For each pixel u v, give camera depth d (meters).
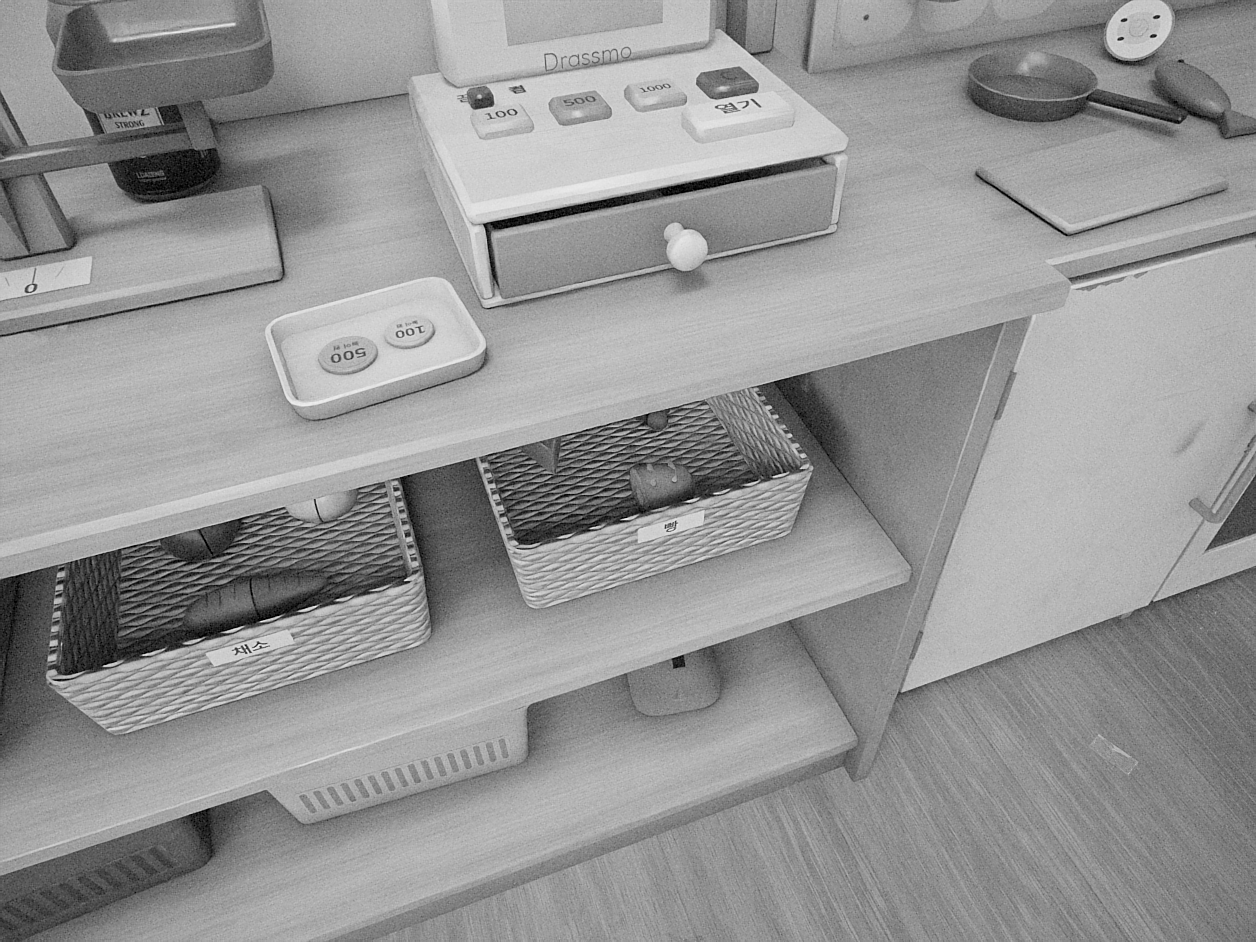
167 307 0.509
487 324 0.493
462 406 0.446
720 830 0.924
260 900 0.810
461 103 0.546
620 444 0.812
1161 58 0.829
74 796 0.597
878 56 0.835
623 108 0.537
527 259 0.482
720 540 0.712
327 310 0.485
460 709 0.637
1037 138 0.722
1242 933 0.847
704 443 0.811
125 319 0.502
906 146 0.717
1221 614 1.099
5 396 0.457
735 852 0.908
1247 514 1.136
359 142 0.649
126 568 0.721
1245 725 0.995
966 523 0.785
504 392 0.452
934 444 0.643
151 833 0.756
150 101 0.440
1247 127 0.712
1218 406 0.800
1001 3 0.842
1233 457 0.876
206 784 0.601
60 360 0.477
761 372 0.473
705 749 0.904
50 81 0.620
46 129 0.638
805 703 0.938
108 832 0.585
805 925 0.859
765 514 0.707
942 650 0.941
